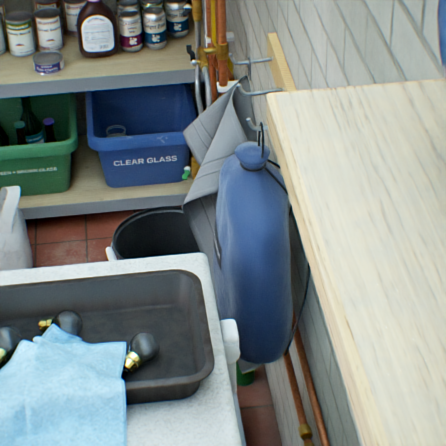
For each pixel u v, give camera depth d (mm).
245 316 1981
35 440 1559
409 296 417
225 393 1627
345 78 1524
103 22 3101
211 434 1562
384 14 1273
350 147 502
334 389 1849
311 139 508
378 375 384
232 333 1768
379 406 372
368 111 527
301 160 495
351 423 1722
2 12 3238
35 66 3103
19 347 1657
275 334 2002
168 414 1595
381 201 467
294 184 481
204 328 1653
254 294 1945
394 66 1250
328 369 1890
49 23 3159
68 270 1870
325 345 1898
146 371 1664
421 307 412
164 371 1663
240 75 2813
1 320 1759
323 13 1638
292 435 2451
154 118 3553
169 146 3298
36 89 3082
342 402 1784
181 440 1554
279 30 2085
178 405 1609
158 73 3097
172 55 3176
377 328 403
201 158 2223
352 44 1459
